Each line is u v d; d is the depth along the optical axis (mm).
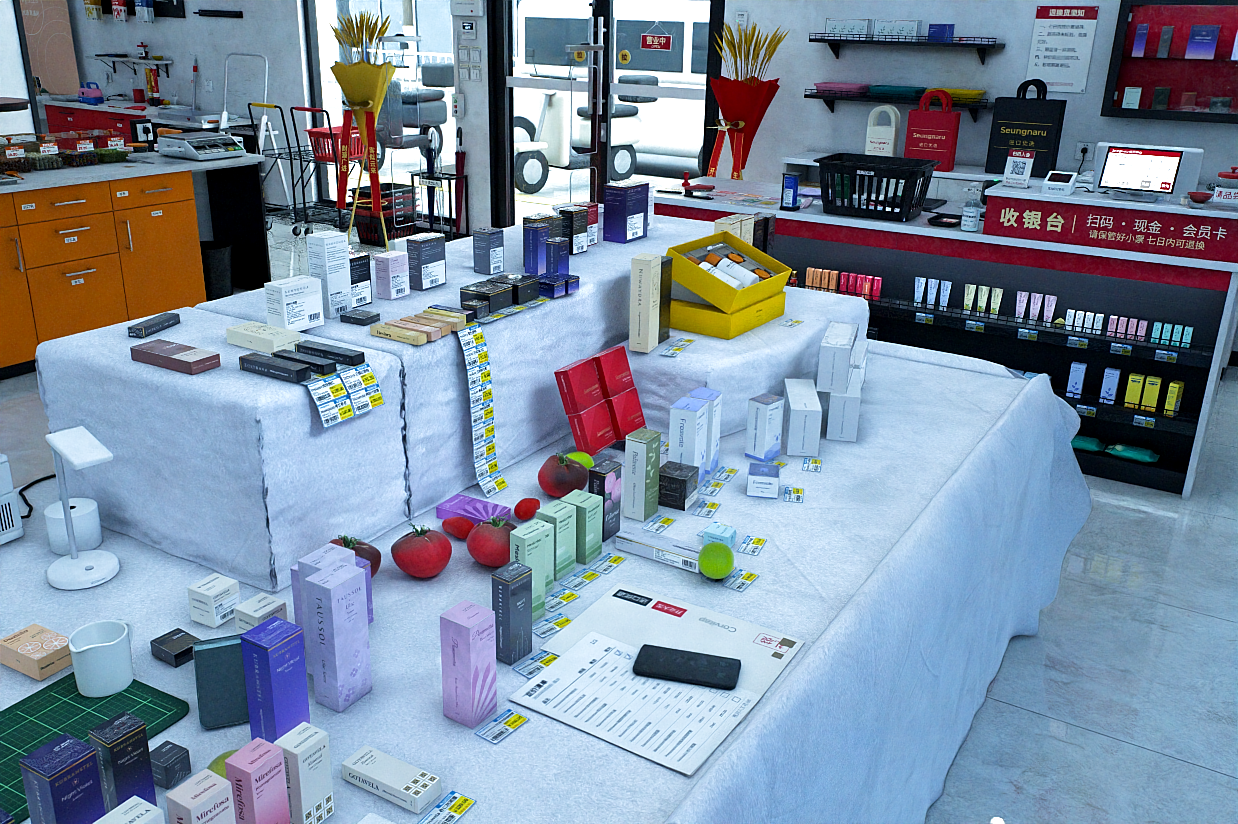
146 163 5541
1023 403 2735
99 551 1901
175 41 9111
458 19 7572
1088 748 2691
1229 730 2776
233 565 1858
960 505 2230
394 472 2021
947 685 2331
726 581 1886
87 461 1704
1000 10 5767
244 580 1850
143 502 1946
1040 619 3256
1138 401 4115
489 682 1499
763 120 6621
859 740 1733
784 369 2623
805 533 2070
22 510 2092
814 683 1600
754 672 1629
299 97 8564
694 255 2752
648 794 1376
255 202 6069
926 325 4534
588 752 1450
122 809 1075
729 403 2518
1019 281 4289
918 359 3109
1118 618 3273
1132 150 3945
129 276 5415
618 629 1731
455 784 1385
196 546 1907
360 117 7014
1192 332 4024
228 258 6014
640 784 1393
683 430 2206
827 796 1658
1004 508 2483
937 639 2125
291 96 8605
